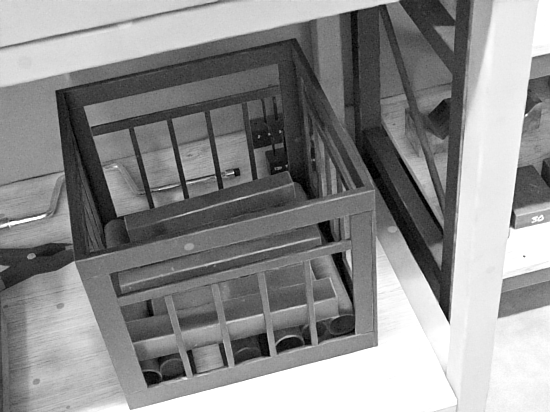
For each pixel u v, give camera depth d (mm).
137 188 1390
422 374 1093
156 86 1165
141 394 1080
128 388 1066
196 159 1449
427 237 1315
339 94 1442
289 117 1259
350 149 994
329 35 1360
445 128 1417
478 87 758
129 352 1022
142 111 1434
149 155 1470
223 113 1476
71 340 1191
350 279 1181
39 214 1363
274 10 640
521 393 1243
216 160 1280
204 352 1153
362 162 1420
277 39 1404
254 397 1093
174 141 1238
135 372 1049
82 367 1155
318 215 945
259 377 1115
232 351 1122
